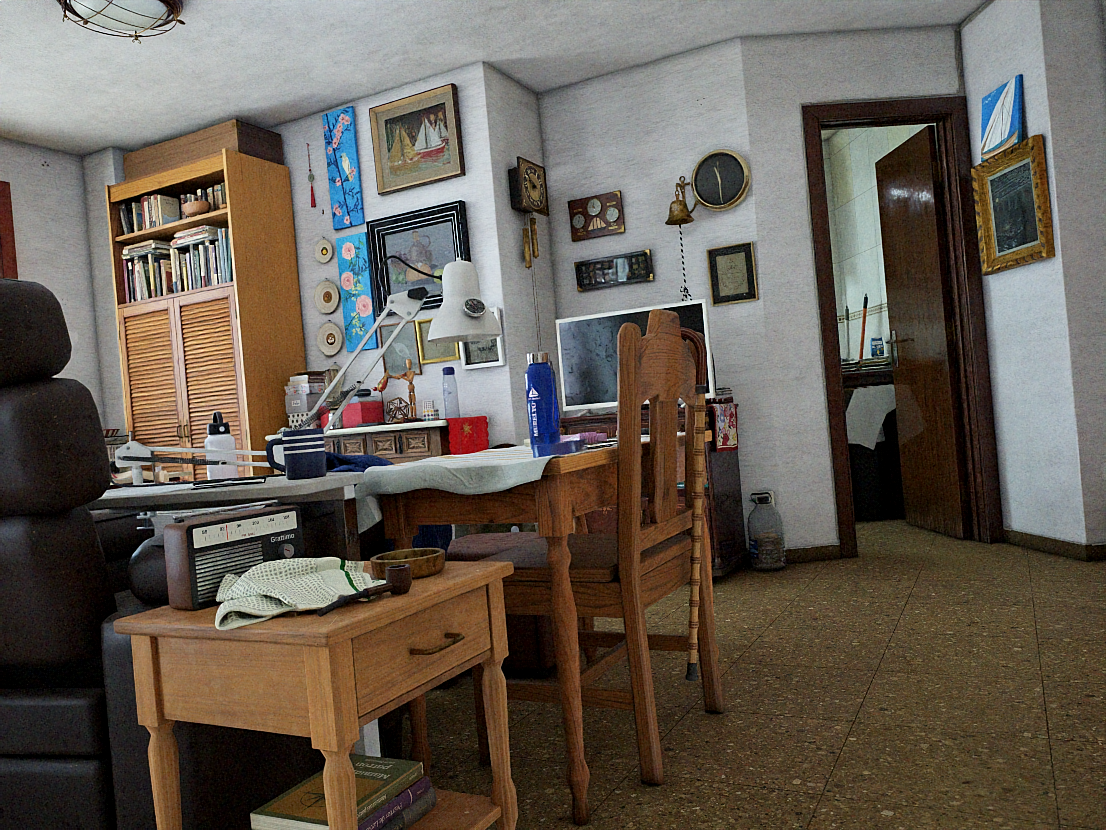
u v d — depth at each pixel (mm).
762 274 4010
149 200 4565
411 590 1181
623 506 1793
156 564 1412
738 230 4049
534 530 4123
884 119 4071
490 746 1327
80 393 1350
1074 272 3524
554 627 1645
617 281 4333
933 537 4362
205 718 1111
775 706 2185
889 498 5254
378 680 1076
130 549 2156
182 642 1125
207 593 1182
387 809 1220
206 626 1073
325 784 1014
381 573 1266
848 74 4047
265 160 4443
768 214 4014
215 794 1354
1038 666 2313
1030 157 3569
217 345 4307
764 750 1920
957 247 4114
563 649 1638
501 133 4136
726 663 2576
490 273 4054
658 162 4217
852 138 5407
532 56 4028
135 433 4607
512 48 3922
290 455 1664
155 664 1148
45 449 1311
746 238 4033
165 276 4487
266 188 4434
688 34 3935
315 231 4540
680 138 4161
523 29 3739
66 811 1389
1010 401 3943
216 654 1097
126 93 4049
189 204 4376
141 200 4589
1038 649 2455
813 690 2278
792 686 2323
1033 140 3551
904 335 4650
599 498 1820
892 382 5086
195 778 1333
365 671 1057
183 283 4434
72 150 4742
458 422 3817
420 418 3998
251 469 4214
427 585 1207
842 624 2894
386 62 3955
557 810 1716
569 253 4459
